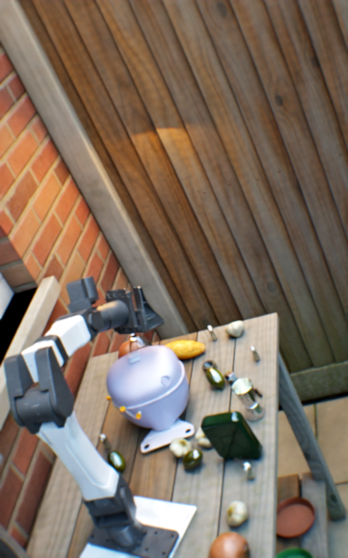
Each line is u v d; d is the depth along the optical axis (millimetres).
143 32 1909
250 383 1455
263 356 1633
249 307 2430
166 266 2370
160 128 2078
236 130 2054
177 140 2098
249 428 1343
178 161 2135
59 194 2065
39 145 2024
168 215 2251
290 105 1985
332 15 1817
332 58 1883
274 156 2085
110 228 2272
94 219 2259
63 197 2086
